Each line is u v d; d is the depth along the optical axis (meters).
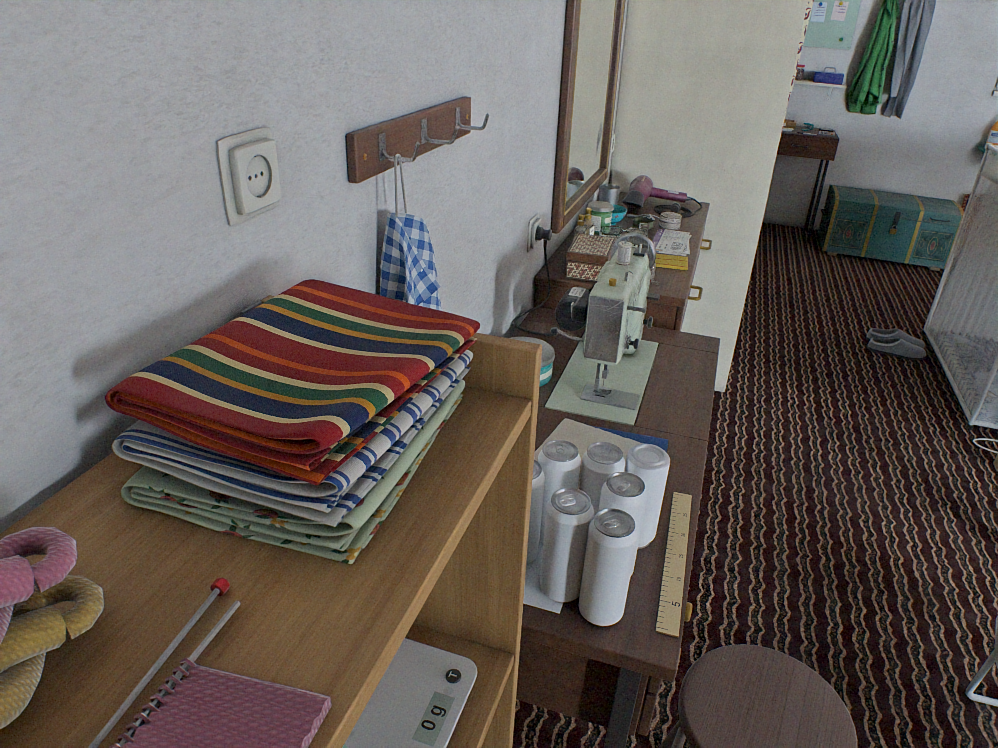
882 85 4.441
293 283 0.770
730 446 2.585
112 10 0.480
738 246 2.643
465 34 1.094
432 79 1.010
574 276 1.803
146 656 0.378
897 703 1.632
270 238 0.714
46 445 0.498
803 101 4.775
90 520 0.473
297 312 0.590
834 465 2.498
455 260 1.245
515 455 0.675
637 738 1.544
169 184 0.567
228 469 0.455
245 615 0.407
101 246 0.514
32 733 0.334
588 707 0.997
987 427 2.759
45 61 0.440
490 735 0.908
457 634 0.831
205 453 0.460
